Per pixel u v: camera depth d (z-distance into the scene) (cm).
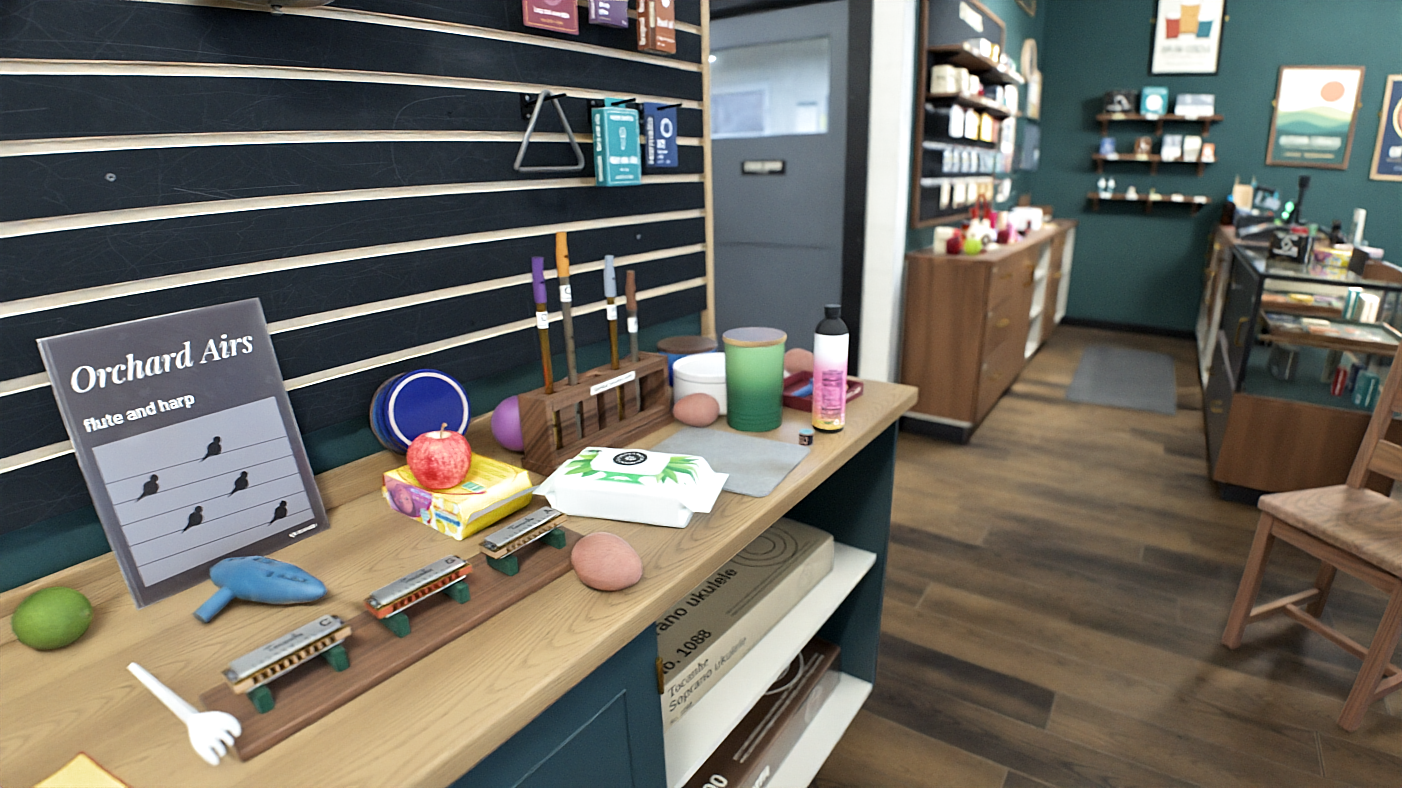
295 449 79.3
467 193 98.2
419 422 87.9
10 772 44.5
